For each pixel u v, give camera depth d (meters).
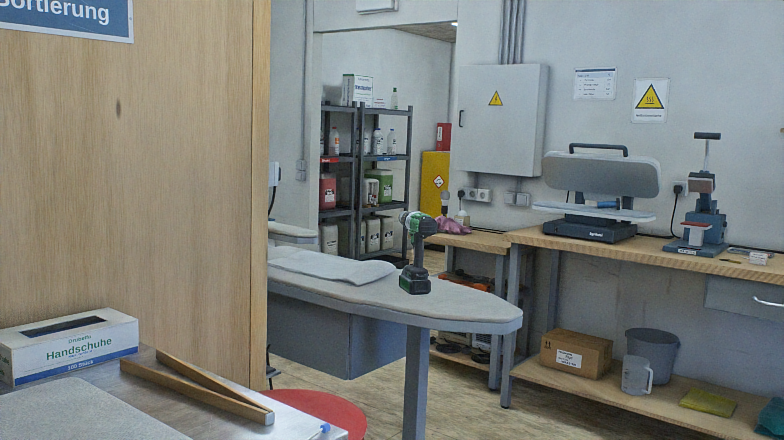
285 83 4.716
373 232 6.008
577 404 3.229
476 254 3.837
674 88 3.075
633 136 3.213
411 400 1.830
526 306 3.574
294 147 4.717
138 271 1.443
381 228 6.128
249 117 1.641
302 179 4.646
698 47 2.995
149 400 1.094
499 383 3.455
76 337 1.200
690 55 3.019
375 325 1.874
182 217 1.517
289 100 4.706
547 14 3.433
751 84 2.875
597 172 3.028
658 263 2.603
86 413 1.031
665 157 3.128
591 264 3.405
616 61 3.232
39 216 1.258
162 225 1.477
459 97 3.674
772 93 2.828
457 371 3.601
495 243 3.301
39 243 1.264
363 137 5.555
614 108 3.258
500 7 3.599
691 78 3.025
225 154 1.595
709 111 2.990
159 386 1.153
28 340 1.153
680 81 3.056
